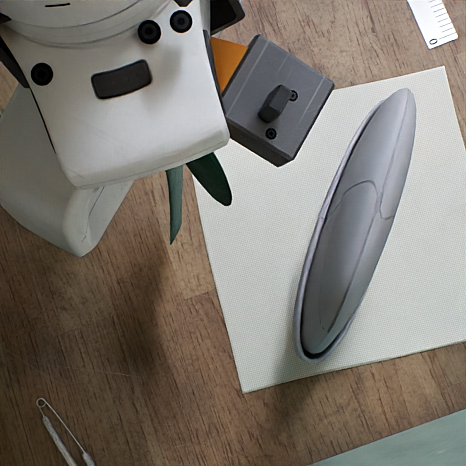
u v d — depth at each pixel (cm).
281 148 32.8
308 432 63.4
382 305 64.4
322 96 33.4
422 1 67.7
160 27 27.2
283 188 66.0
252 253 65.3
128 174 28.0
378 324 64.2
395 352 63.9
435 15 67.5
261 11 68.2
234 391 64.0
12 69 29.1
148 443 63.6
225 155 66.5
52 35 26.5
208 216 65.9
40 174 32.7
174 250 65.7
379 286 64.6
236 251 65.4
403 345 64.0
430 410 63.3
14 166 33.0
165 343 64.7
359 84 67.0
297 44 67.7
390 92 66.8
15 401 64.4
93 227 37.3
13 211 35.5
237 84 32.5
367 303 64.5
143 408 64.0
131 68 27.1
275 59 33.0
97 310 65.2
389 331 64.1
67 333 65.0
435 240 65.0
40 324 65.2
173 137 27.4
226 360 64.3
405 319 64.2
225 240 65.6
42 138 33.0
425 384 63.6
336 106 66.8
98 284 65.5
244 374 64.0
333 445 63.2
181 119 27.3
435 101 66.6
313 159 66.2
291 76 33.1
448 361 63.8
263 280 65.0
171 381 64.2
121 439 63.8
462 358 63.7
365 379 63.8
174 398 64.1
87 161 27.5
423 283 64.6
